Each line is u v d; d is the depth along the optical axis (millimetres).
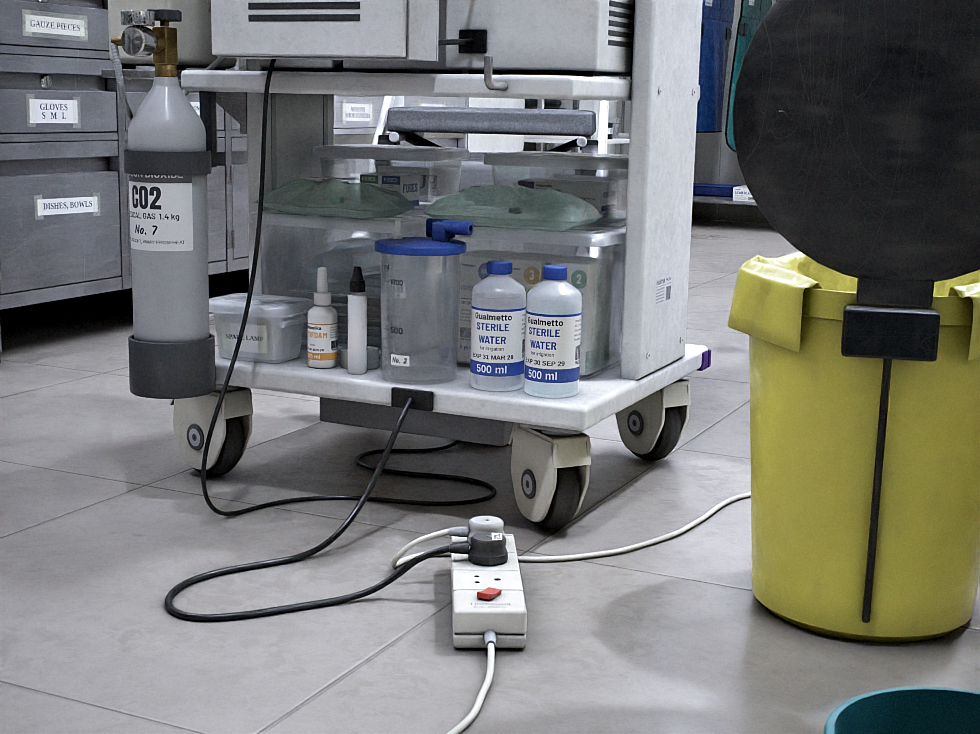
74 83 3009
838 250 1313
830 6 1247
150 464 2111
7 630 1454
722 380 2850
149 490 1974
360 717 1268
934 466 1415
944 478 1422
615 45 1781
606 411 1780
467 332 1963
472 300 1794
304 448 2227
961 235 1280
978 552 1489
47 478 2023
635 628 1497
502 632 1421
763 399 1495
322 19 1680
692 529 1849
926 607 1457
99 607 1524
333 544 1754
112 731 1231
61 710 1270
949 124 1244
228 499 1938
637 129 1827
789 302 1415
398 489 2006
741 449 2284
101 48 3031
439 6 1894
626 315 1876
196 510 1884
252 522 1837
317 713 1275
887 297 1328
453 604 1440
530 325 1755
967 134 1244
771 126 1289
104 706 1280
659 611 1549
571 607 1555
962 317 1372
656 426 2136
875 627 1458
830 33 1251
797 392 1444
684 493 2019
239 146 3515
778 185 1305
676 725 1267
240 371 1929
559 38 1748
